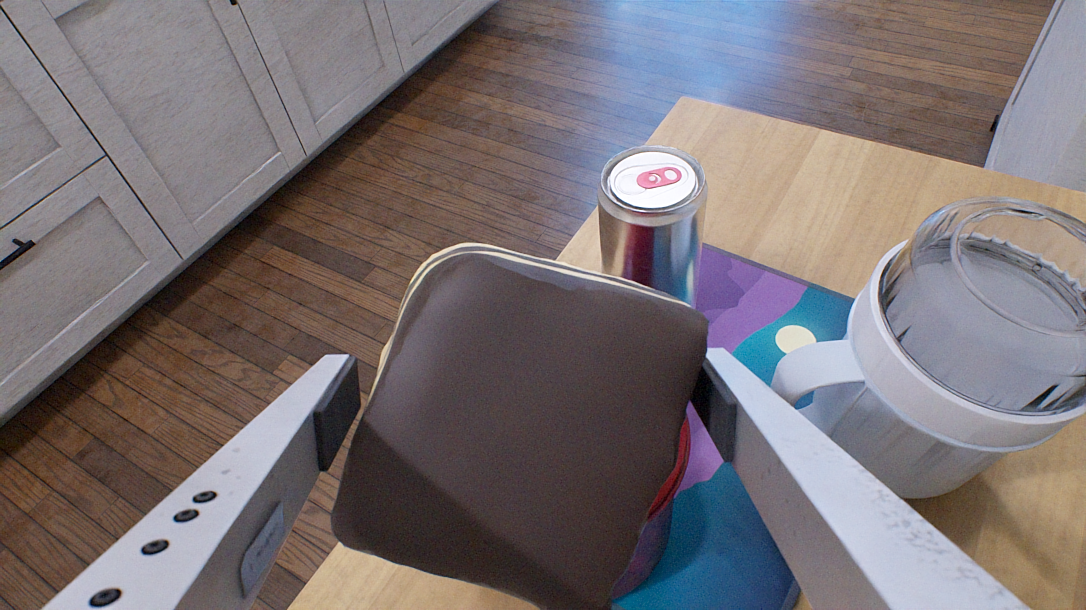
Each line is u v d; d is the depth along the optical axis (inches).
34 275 51.23
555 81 81.09
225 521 4.08
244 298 63.70
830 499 4.25
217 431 54.73
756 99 75.09
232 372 58.35
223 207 62.96
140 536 3.94
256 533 4.42
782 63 78.87
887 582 3.52
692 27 85.62
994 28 79.11
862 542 3.84
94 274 55.12
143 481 52.52
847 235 20.56
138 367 59.71
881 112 71.60
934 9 82.82
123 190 54.45
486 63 85.06
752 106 74.38
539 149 73.31
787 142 23.50
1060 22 51.71
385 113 80.38
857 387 13.48
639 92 78.05
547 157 72.33
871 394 13.16
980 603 3.36
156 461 53.53
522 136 75.03
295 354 58.91
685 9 88.51
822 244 20.43
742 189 22.26
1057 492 15.17
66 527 50.71
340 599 15.24
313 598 15.31
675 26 86.16
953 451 12.67
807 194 21.82
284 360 58.61
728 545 15.01
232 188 63.46
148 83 53.56
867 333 12.66
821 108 72.99
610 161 14.62
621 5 90.75
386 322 60.17
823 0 86.59
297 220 69.91
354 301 62.11
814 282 19.55
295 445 5.19
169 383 58.27
